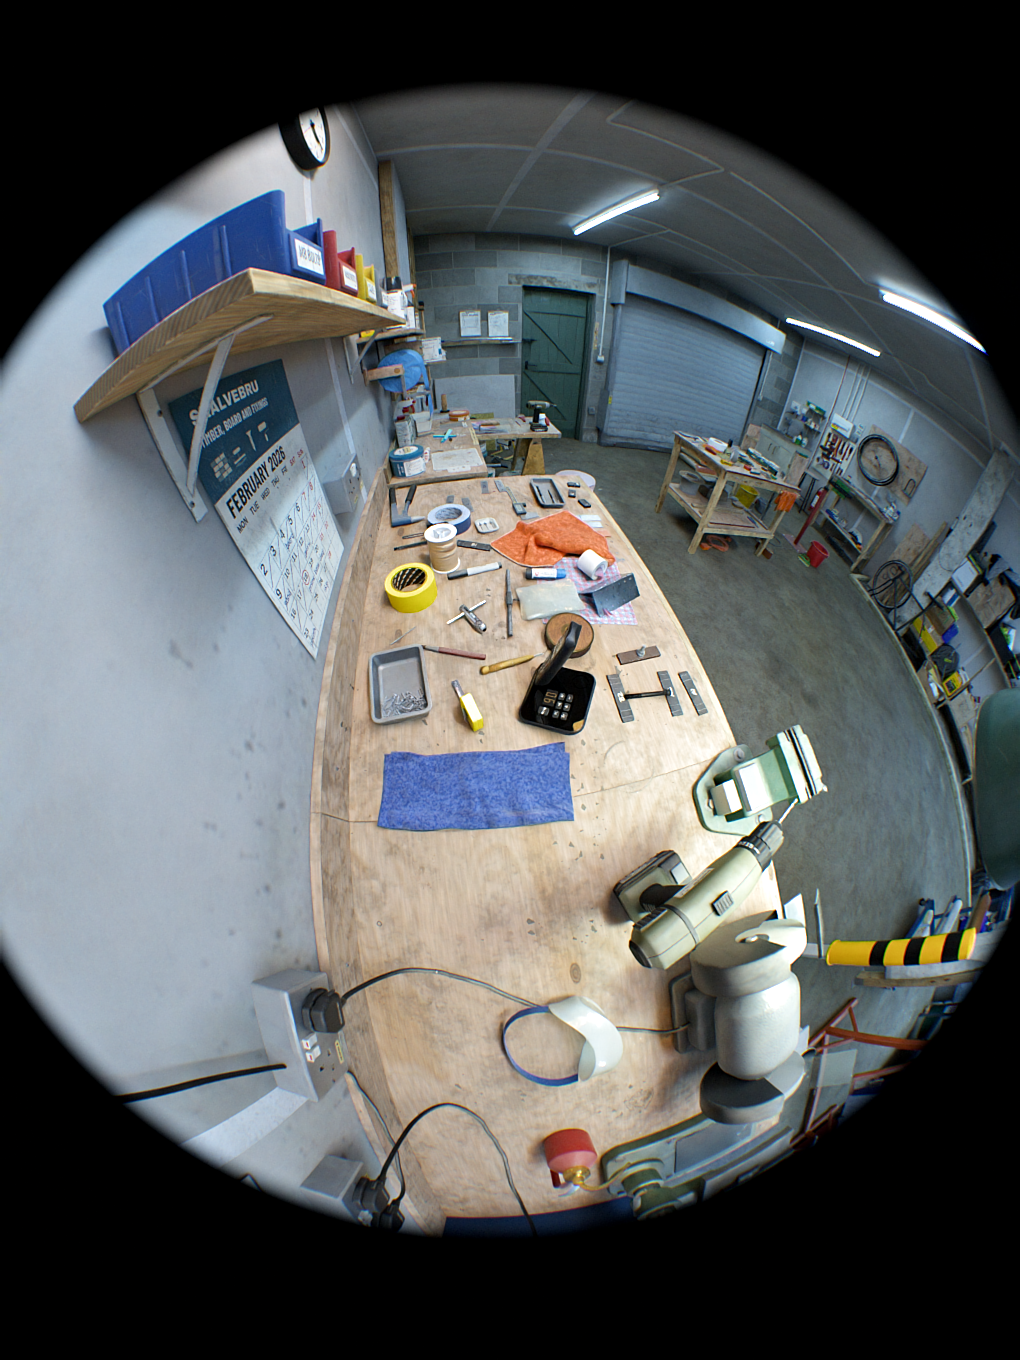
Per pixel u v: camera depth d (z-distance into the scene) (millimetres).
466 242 1366
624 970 319
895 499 1525
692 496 2261
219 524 249
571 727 513
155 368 73
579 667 621
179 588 197
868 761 1189
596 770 509
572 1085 193
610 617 689
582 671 575
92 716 98
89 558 94
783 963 148
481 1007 296
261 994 140
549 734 547
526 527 840
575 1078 188
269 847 270
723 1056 123
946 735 1036
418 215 820
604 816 465
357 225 336
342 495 560
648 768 505
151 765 146
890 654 1680
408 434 1199
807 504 3095
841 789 1140
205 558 231
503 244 1413
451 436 1357
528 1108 166
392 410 1235
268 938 203
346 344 554
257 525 319
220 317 64
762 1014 129
